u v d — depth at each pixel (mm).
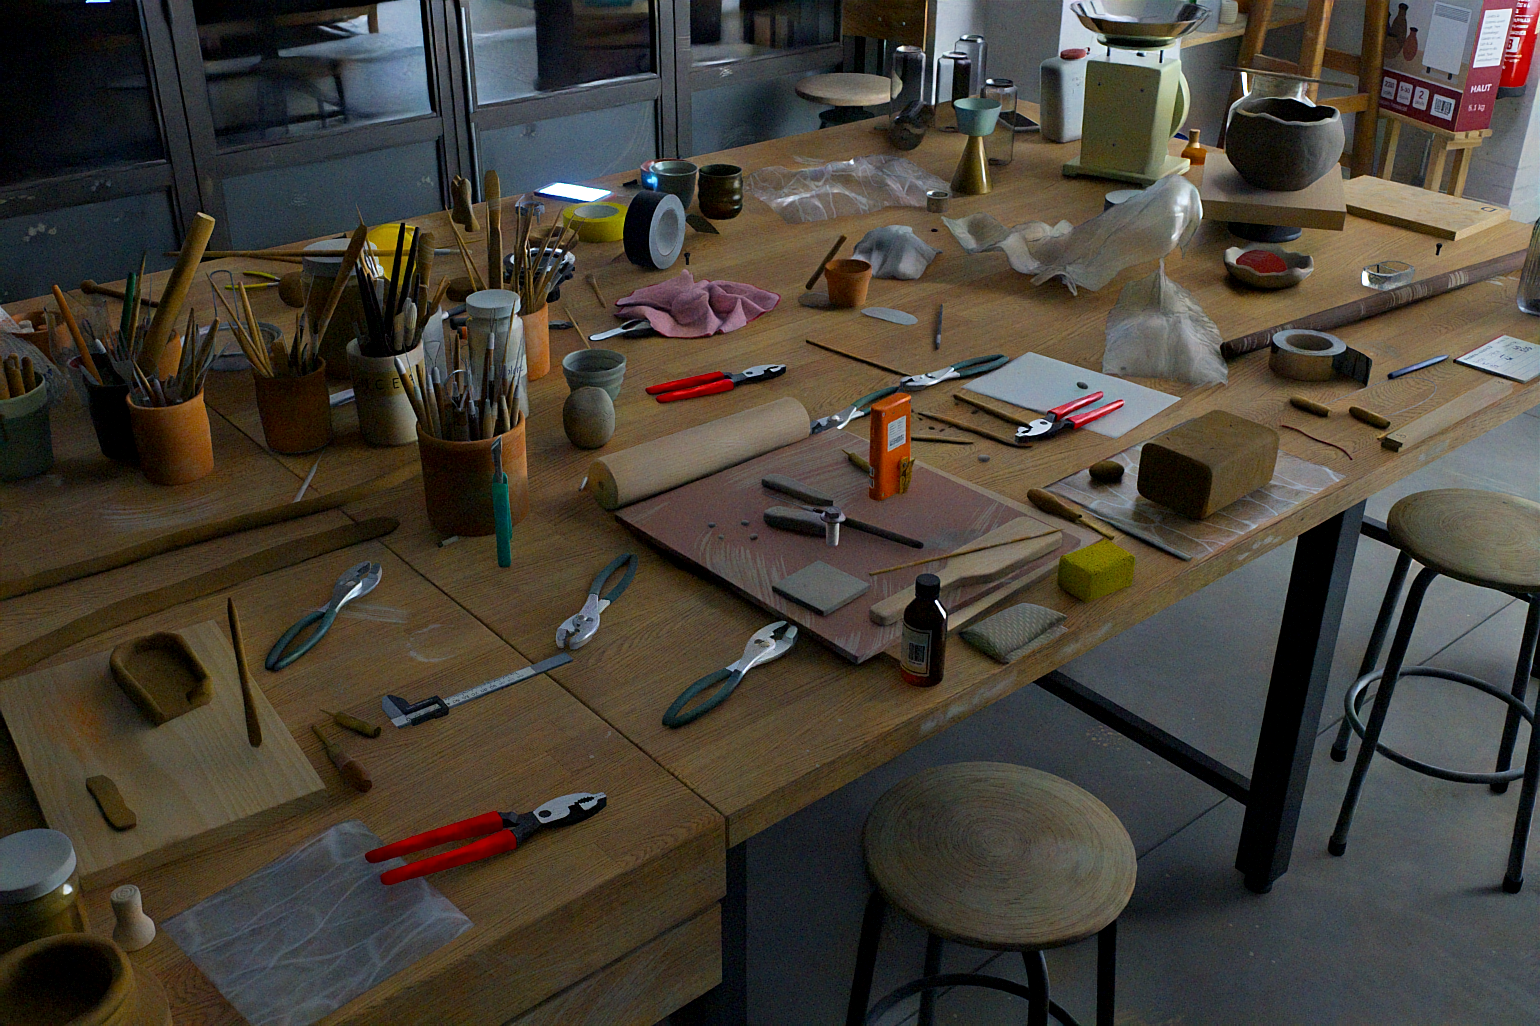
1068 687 2615
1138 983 2250
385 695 1501
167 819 1310
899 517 1786
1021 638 1582
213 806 1325
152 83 3603
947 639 1596
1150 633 3078
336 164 3988
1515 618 3137
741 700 1498
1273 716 2271
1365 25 5171
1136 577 1709
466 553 1747
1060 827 1715
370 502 1854
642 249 2537
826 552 1713
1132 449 1995
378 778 1388
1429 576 2281
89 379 1895
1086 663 2983
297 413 1936
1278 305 2461
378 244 2458
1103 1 3059
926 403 2119
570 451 1980
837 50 4937
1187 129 5915
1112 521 1823
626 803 1359
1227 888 2428
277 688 1511
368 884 1266
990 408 2086
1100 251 2494
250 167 3823
